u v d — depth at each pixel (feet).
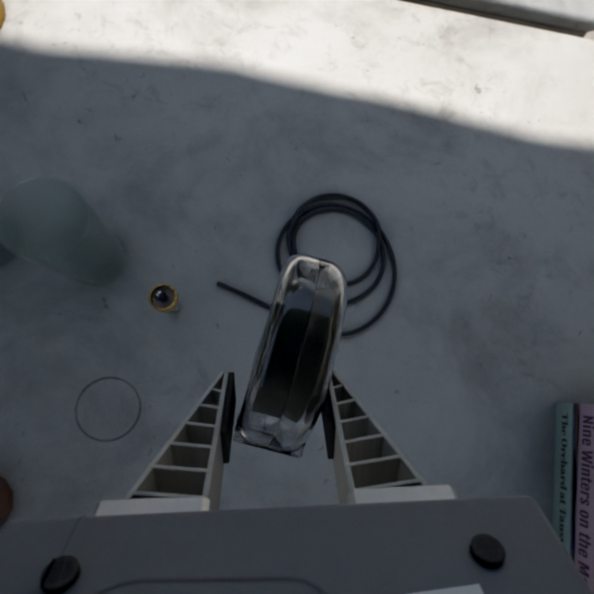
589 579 1.322
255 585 0.250
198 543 0.272
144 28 1.720
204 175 1.629
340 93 1.747
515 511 0.295
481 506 0.298
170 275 1.547
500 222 1.707
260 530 0.280
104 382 1.460
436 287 1.632
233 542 0.273
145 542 0.272
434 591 0.248
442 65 1.817
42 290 1.496
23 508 1.367
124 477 1.411
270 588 0.249
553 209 1.739
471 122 1.779
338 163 1.689
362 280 1.610
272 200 1.635
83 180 1.582
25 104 1.615
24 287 1.493
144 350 1.491
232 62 1.728
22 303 1.482
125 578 0.253
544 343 1.630
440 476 1.505
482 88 1.814
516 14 1.955
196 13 1.754
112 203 1.576
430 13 1.860
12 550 0.266
